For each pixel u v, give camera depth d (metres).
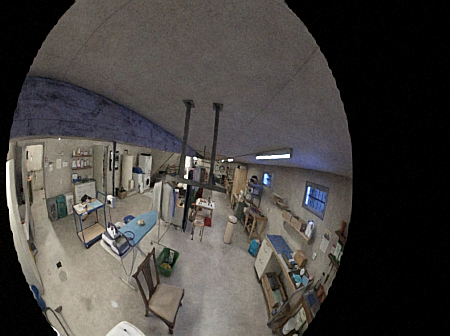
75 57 0.181
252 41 0.166
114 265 1.755
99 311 0.772
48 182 1.646
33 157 1.600
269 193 2.966
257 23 0.095
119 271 1.678
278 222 2.138
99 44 0.199
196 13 0.144
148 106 0.938
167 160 8.097
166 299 1.077
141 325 0.888
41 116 0.183
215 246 2.968
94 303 0.838
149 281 1.122
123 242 1.164
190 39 0.250
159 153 8.231
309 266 0.551
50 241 1.086
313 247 0.618
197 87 0.559
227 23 0.148
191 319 1.114
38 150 1.941
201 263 2.344
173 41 0.266
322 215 0.573
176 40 0.261
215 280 1.878
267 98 0.400
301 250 0.922
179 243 2.960
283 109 0.389
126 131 1.047
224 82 0.446
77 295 0.730
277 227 2.133
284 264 0.992
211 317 1.126
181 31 0.220
